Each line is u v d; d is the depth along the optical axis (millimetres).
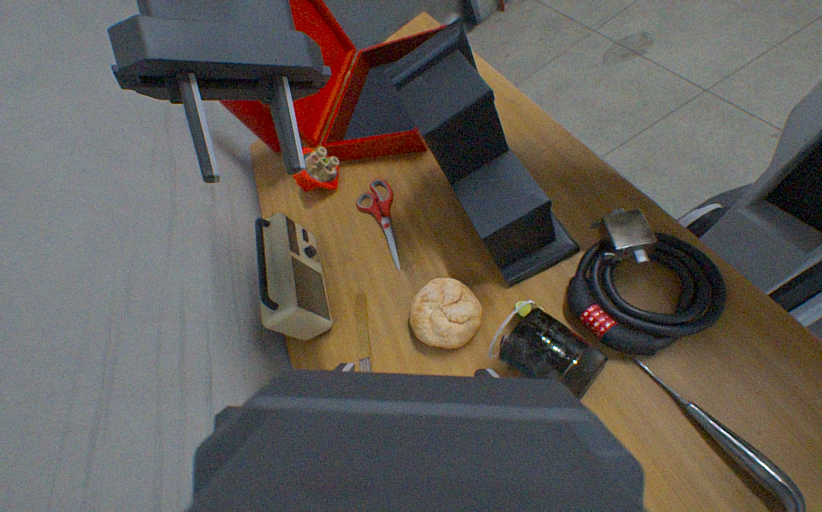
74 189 438
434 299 471
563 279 461
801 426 317
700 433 343
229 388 473
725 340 365
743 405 339
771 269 437
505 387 104
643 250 402
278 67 221
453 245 555
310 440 76
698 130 1196
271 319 504
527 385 107
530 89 1595
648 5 1518
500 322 471
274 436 77
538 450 75
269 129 814
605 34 1549
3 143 393
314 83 256
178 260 524
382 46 810
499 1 1884
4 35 479
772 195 457
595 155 518
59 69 533
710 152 1148
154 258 487
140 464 333
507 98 642
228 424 90
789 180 437
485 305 490
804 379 329
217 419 106
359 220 667
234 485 60
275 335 626
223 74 216
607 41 1527
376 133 749
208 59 199
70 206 420
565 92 1504
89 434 312
